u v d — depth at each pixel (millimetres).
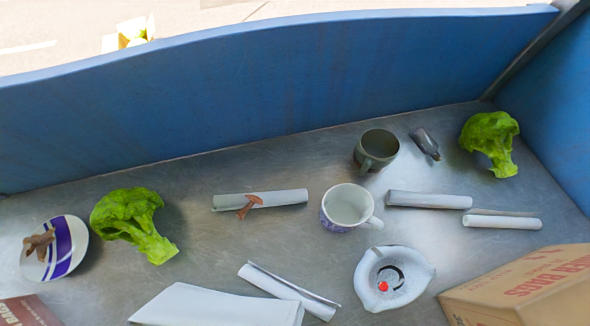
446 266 446
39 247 423
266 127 550
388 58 437
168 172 554
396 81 508
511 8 398
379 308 367
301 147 591
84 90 320
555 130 518
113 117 390
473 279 421
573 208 503
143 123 429
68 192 519
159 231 481
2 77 285
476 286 369
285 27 331
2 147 367
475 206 512
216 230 488
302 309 370
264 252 467
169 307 329
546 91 514
